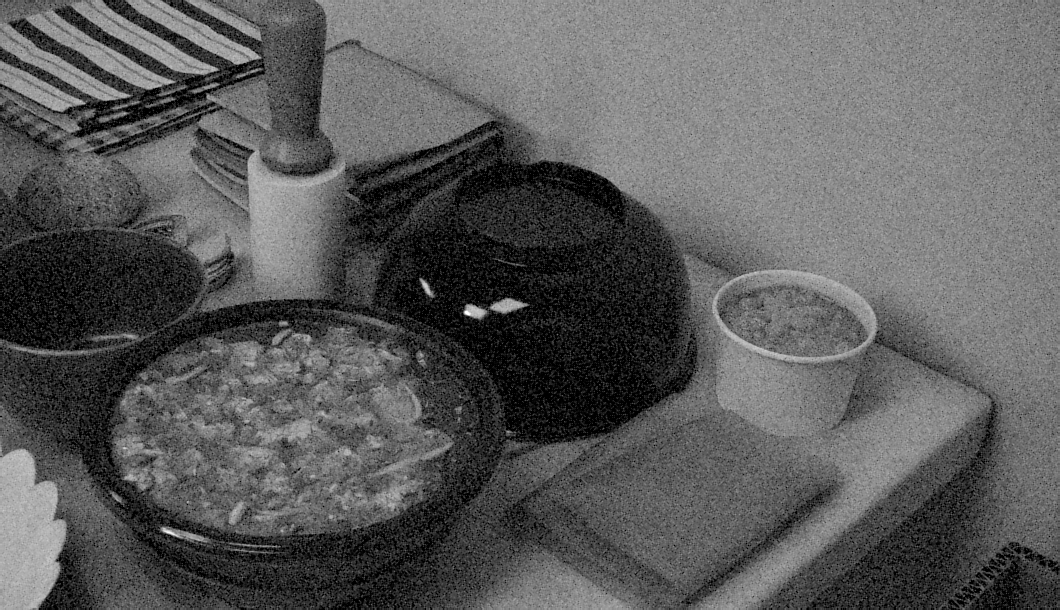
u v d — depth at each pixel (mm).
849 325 961
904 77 958
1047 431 985
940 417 972
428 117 1131
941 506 1059
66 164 1089
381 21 1234
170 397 818
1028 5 892
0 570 792
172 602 812
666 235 979
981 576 951
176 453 780
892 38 953
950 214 972
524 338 909
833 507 899
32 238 930
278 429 798
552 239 947
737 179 1067
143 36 1277
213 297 1034
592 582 840
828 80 992
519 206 976
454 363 849
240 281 1051
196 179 1154
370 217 1079
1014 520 1025
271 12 911
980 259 970
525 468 912
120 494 746
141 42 1268
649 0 1059
